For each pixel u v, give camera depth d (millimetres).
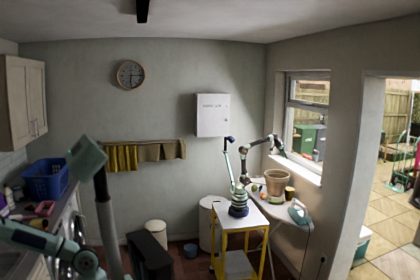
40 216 1712
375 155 1727
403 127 8043
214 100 2691
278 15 1569
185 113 2788
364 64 1534
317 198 2105
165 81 2658
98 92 2484
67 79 2361
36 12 1258
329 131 1947
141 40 2500
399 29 1223
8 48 1953
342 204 1796
